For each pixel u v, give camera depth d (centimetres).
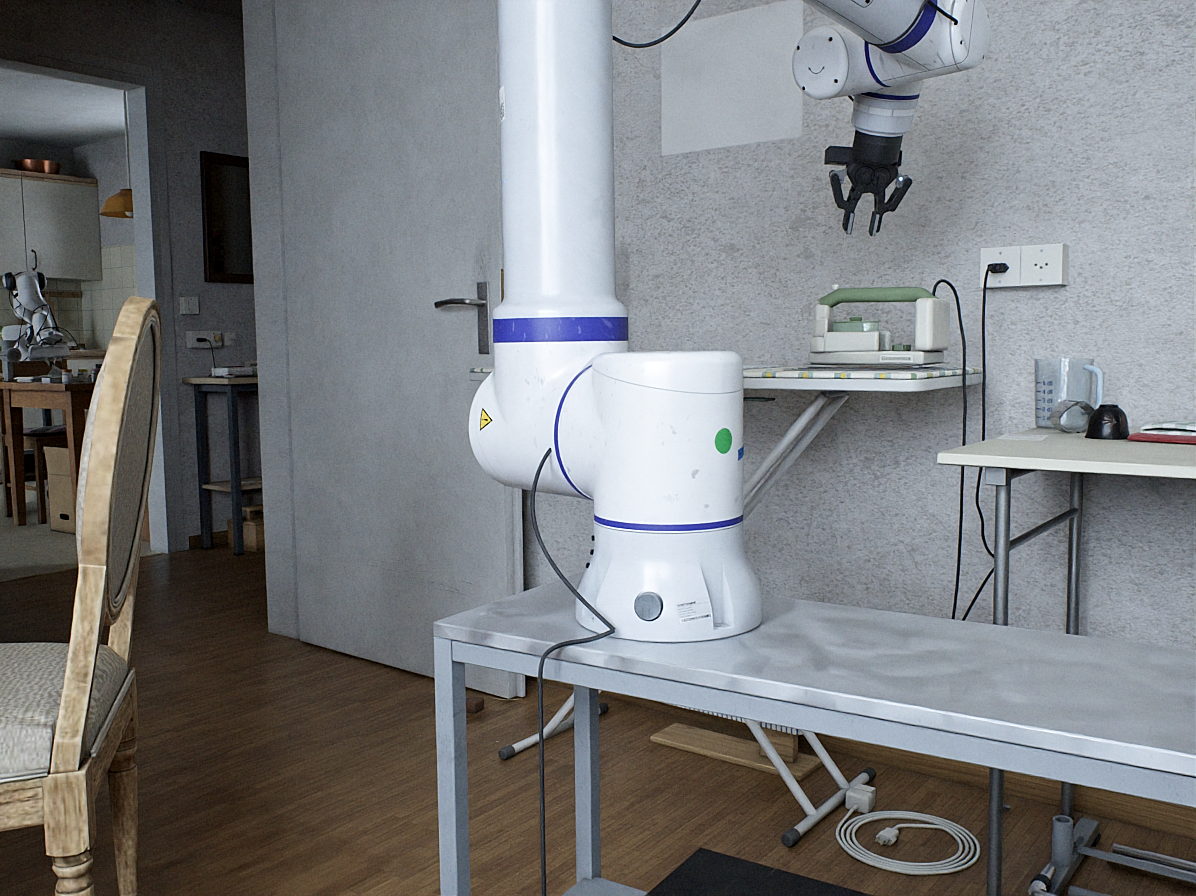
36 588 410.9
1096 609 202.5
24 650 156.0
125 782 167.1
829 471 233.6
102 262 794.6
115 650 165.0
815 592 238.0
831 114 226.6
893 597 227.0
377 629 306.0
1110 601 200.9
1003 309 208.4
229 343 495.3
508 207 120.2
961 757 84.5
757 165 238.1
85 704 130.0
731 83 240.4
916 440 221.2
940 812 207.4
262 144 325.7
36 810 127.7
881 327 223.7
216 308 491.5
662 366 104.5
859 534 230.5
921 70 146.7
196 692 285.1
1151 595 196.6
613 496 108.3
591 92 117.3
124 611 164.2
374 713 267.1
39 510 560.3
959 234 212.4
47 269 763.5
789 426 238.6
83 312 817.4
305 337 316.6
